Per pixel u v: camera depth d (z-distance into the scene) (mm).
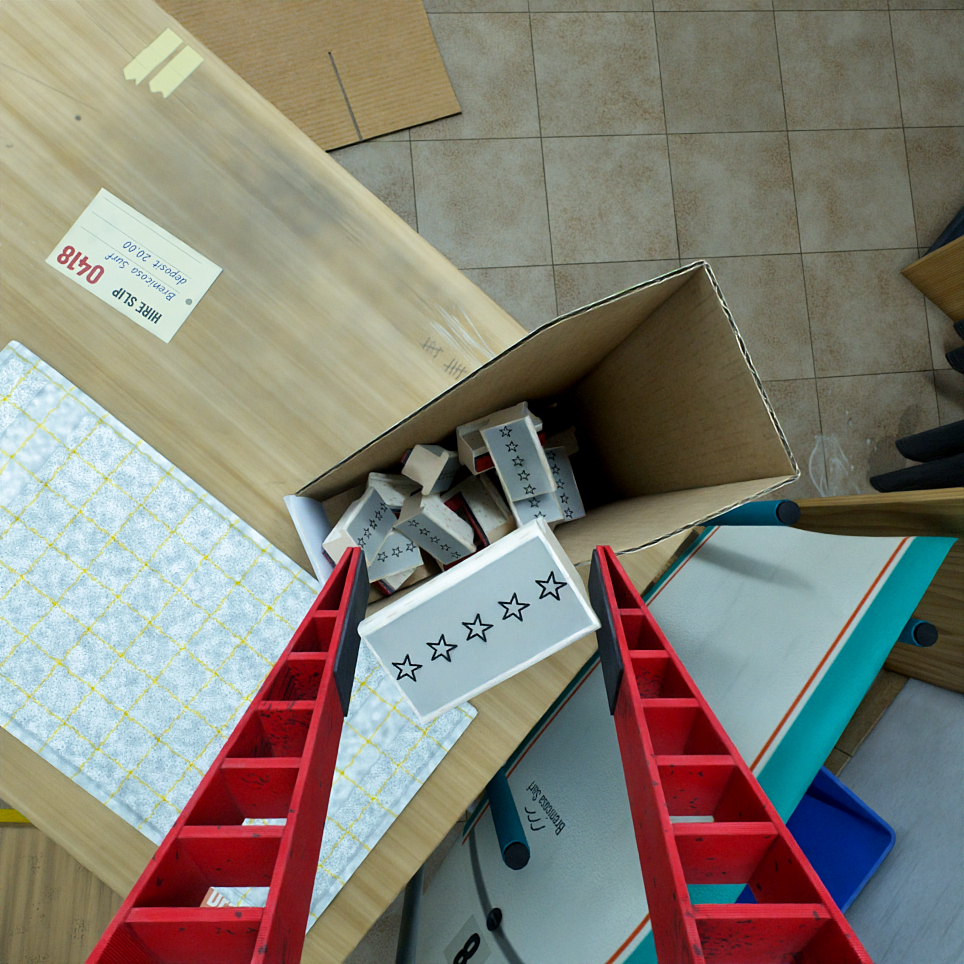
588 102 1594
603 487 558
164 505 555
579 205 1576
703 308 294
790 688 865
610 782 982
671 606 1168
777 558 1061
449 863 1121
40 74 571
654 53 1619
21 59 570
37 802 536
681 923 111
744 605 1036
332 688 154
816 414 1604
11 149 565
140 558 551
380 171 1534
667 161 1605
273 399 574
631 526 333
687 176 1608
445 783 569
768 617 981
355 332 585
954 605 1067
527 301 1550
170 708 546
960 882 1104
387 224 593
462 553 507
